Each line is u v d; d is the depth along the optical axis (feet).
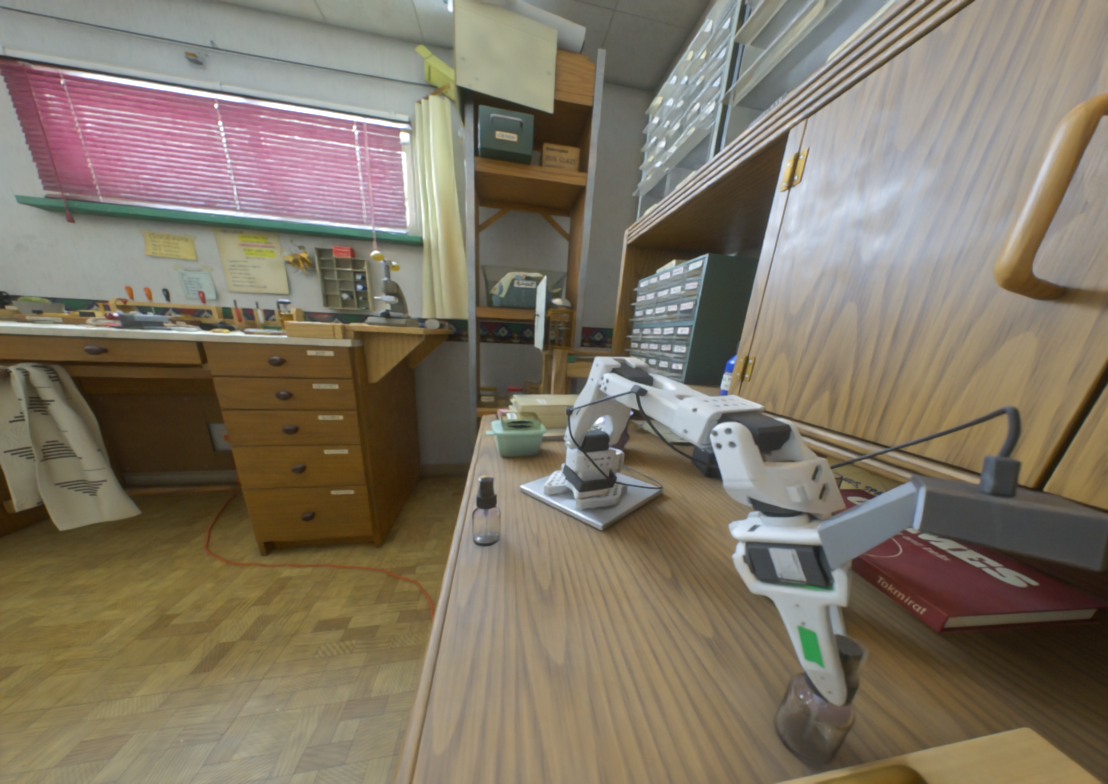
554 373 3.076
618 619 0.878
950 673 0.774
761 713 0.670
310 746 2.000
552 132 3.984
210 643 2.607
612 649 0.792
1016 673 0.781
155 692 2.248
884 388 0.865
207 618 2.824
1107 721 0.686
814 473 0.660
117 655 2.480
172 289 4.322
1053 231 0.603
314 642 2.657
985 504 0.391
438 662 0.741
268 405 3.077
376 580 3.341
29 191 3.795
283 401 3.090
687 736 0.624
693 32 3.625
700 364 1.970
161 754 1.930
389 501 4.114
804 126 1.112
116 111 3.630
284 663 2.481
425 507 4.763
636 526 1.322
